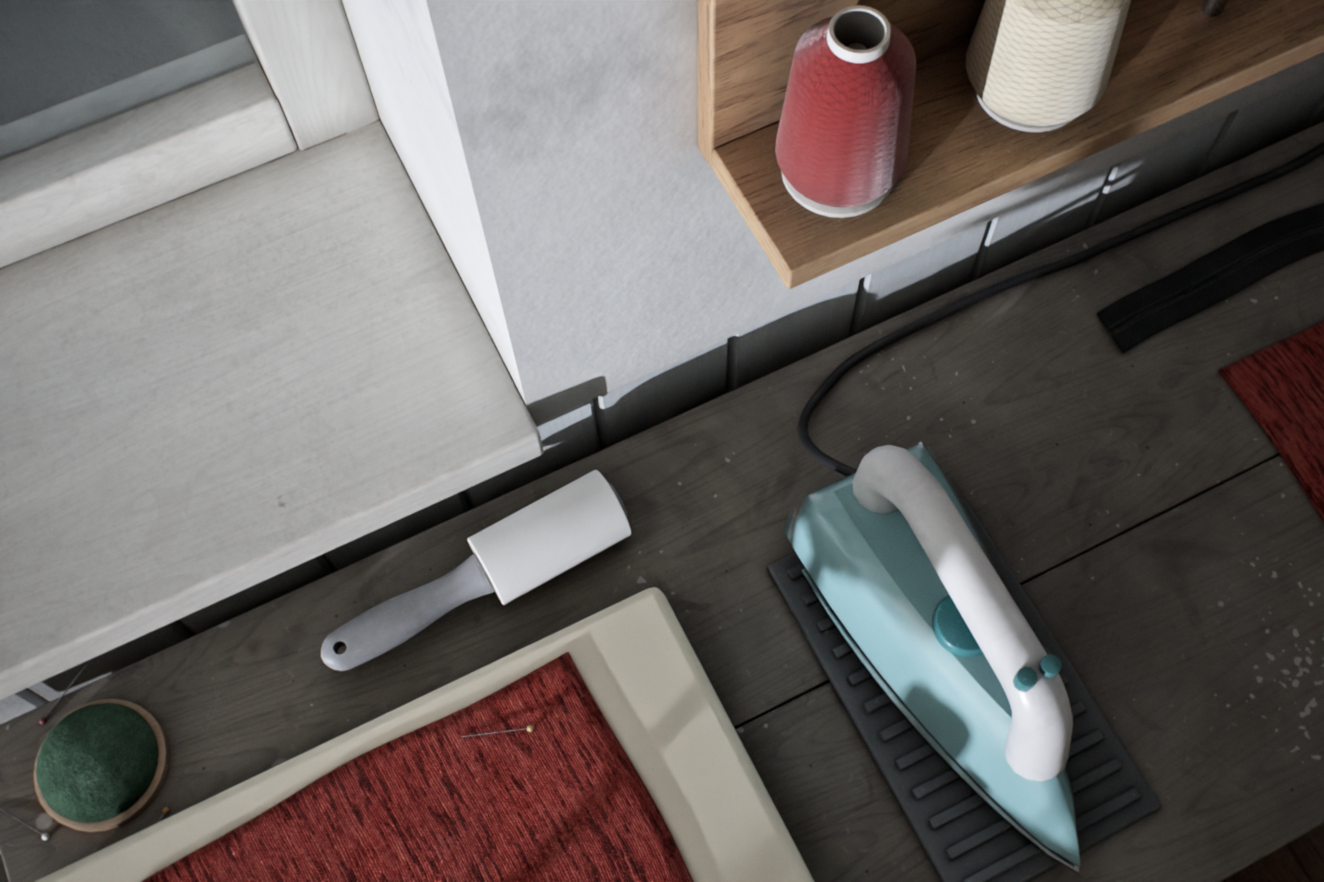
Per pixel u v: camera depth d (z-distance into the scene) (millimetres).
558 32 661
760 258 937
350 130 1055
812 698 941
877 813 908
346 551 1019
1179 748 923
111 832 911
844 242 740
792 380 1043
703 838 870
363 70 1012
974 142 766
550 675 913
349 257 1009
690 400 1075
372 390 962
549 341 899
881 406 1033
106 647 913
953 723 873
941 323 1062
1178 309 1062
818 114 679
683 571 981
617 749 892
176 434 951
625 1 664
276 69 970
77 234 1014
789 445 1021
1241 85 795
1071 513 994
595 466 1016
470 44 640
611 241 834
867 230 743
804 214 748
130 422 955
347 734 902
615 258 852
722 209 862
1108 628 958
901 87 671
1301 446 1011
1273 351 1044
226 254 1012
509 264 804
